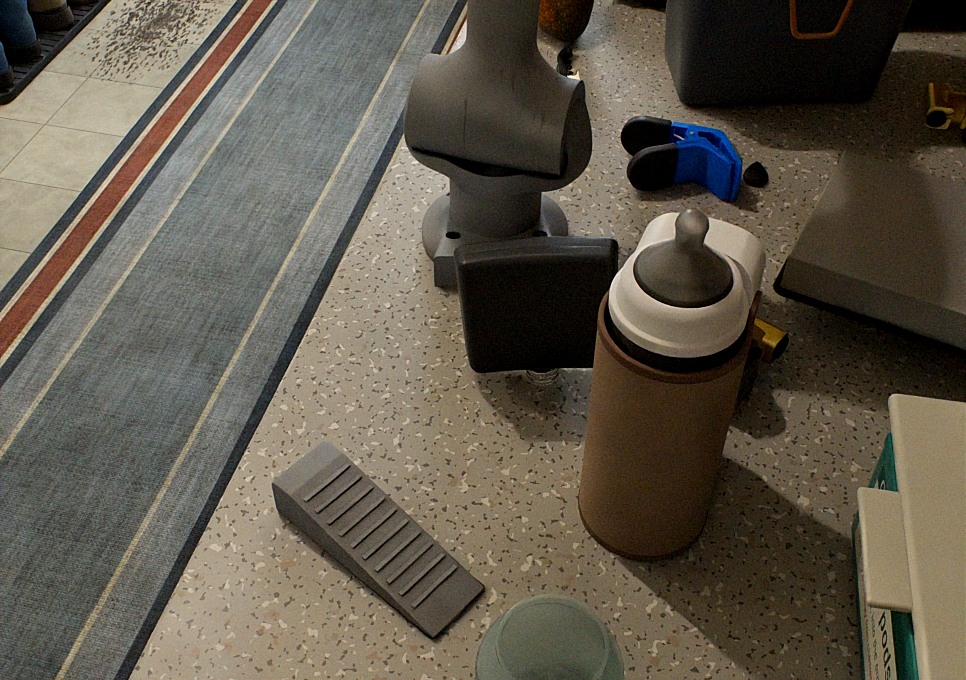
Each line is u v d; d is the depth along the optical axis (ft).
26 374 6.317
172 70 8.620
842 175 2.482
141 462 5.868
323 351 2.380
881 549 1.630
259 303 6.736
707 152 2.715
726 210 2.723
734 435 2.215
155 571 5.392
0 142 7.939
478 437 2.211
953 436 1.775
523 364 2.261
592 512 1.998
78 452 5.916
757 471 2.151
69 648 5.099
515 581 1.976
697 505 1.924
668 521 1.919
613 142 2.925
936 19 3.339
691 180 2.790
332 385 2.310
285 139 7.949
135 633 5.154
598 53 3.240
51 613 5.226
